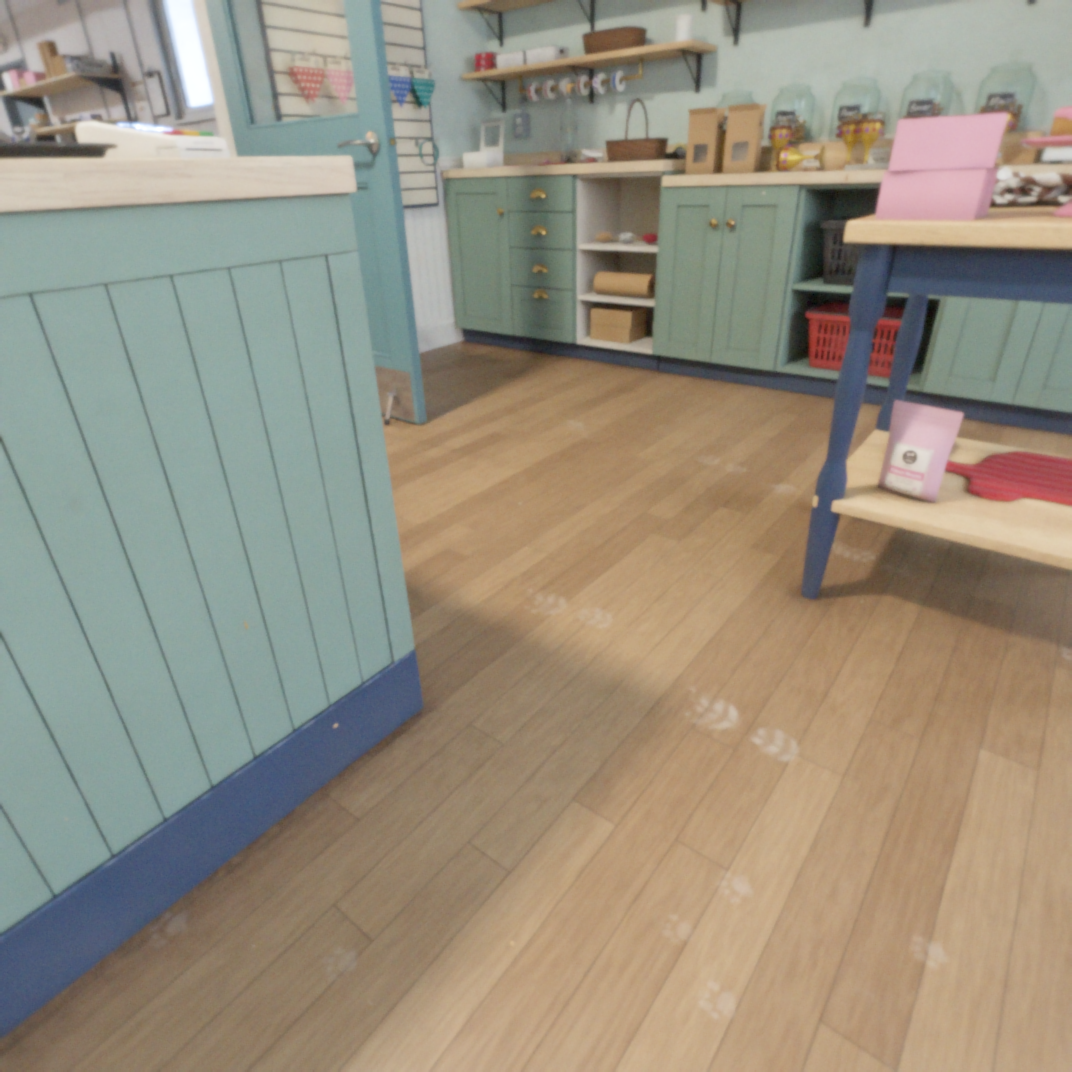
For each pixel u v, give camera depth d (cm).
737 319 293.0
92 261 65.9
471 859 99.0
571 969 84.9
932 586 157.8
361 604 108.0
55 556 70.9
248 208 76.4
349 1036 79.1
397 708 121.4
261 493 88.2
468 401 298.4
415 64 328.1
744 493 205.7
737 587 160.2
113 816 84.1
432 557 177.6
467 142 370.3
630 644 142.4
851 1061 75.2
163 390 74.9
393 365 265.3
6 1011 79.5
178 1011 82.1
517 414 280.1
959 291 114.9
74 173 61.8
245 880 97.2
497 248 357.9
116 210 66.4
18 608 69.5
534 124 363.7
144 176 66.3
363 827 104.5
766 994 81.6
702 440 246.5
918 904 90.8
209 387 78.9
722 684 130.5
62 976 83.9
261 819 102.9
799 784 108.9
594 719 123.3
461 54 351.2
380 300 256.9
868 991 81.5
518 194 336.0
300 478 92.3
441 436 259.6
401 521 196.7
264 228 78.5
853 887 93.2
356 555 104.3
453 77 351.2
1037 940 86.1
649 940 87.7
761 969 84.1
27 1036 80.2
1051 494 138.7
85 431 69.9
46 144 63.9
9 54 703.3
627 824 103.4
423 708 127.4
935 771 110.3
